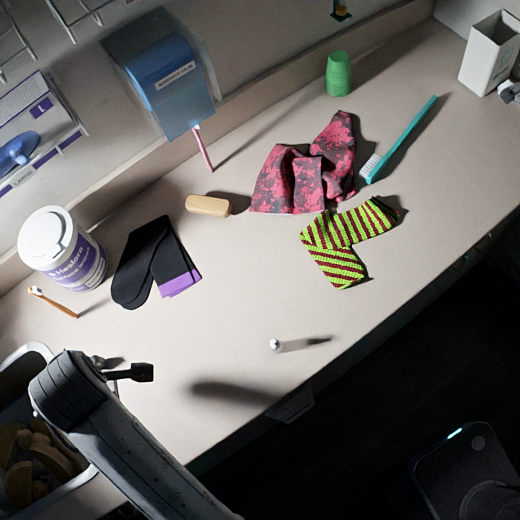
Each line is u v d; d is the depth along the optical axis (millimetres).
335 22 988
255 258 942
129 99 827
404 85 1061
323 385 1443
